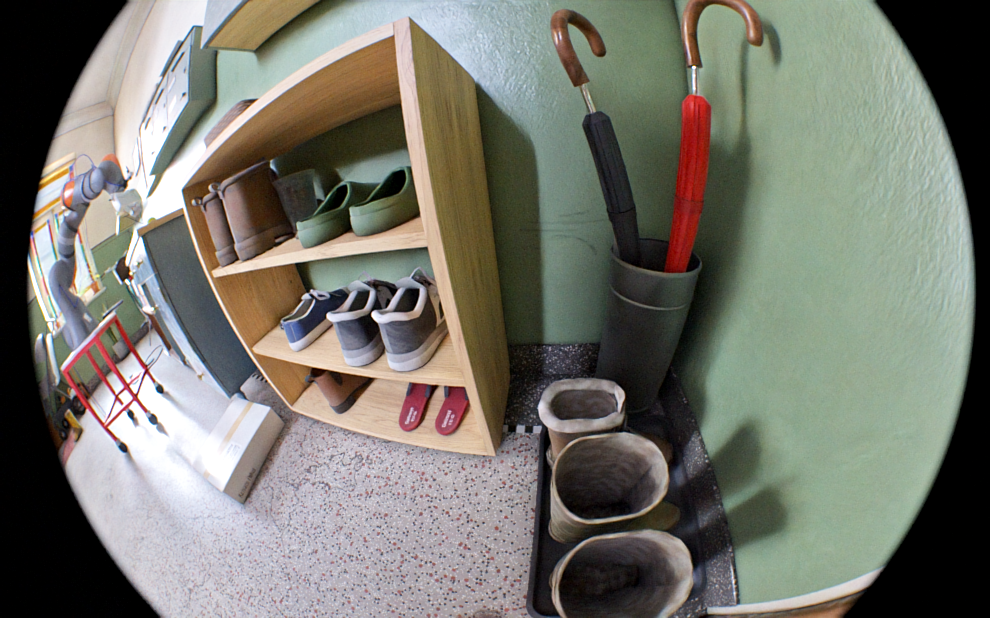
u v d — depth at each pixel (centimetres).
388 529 38.8
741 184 29.0
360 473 51.2
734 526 20.1
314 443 57.7
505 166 51.2
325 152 52.3
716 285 40.0
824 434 11.2
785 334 21.7
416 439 55.7
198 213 34.1
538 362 76.3
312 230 31.3
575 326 69.2
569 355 73.4
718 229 37.9
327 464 52.2
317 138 50.4
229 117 26.9
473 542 37.3
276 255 34.0
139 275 37.9
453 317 33.1
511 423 64.4
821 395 13.5
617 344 50.0
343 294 64.6
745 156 26.3
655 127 41.9
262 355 55.3
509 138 48.1
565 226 56.1
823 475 8.9
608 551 22.4
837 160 9.7
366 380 71.8
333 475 49.5
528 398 71.3
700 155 26.3
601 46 26.9
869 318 8.0
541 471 49.0
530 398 71.2
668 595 9.6
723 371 36.3
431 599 25.3
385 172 54.3
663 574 13.7
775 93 15.2
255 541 25.5
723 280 37.6
